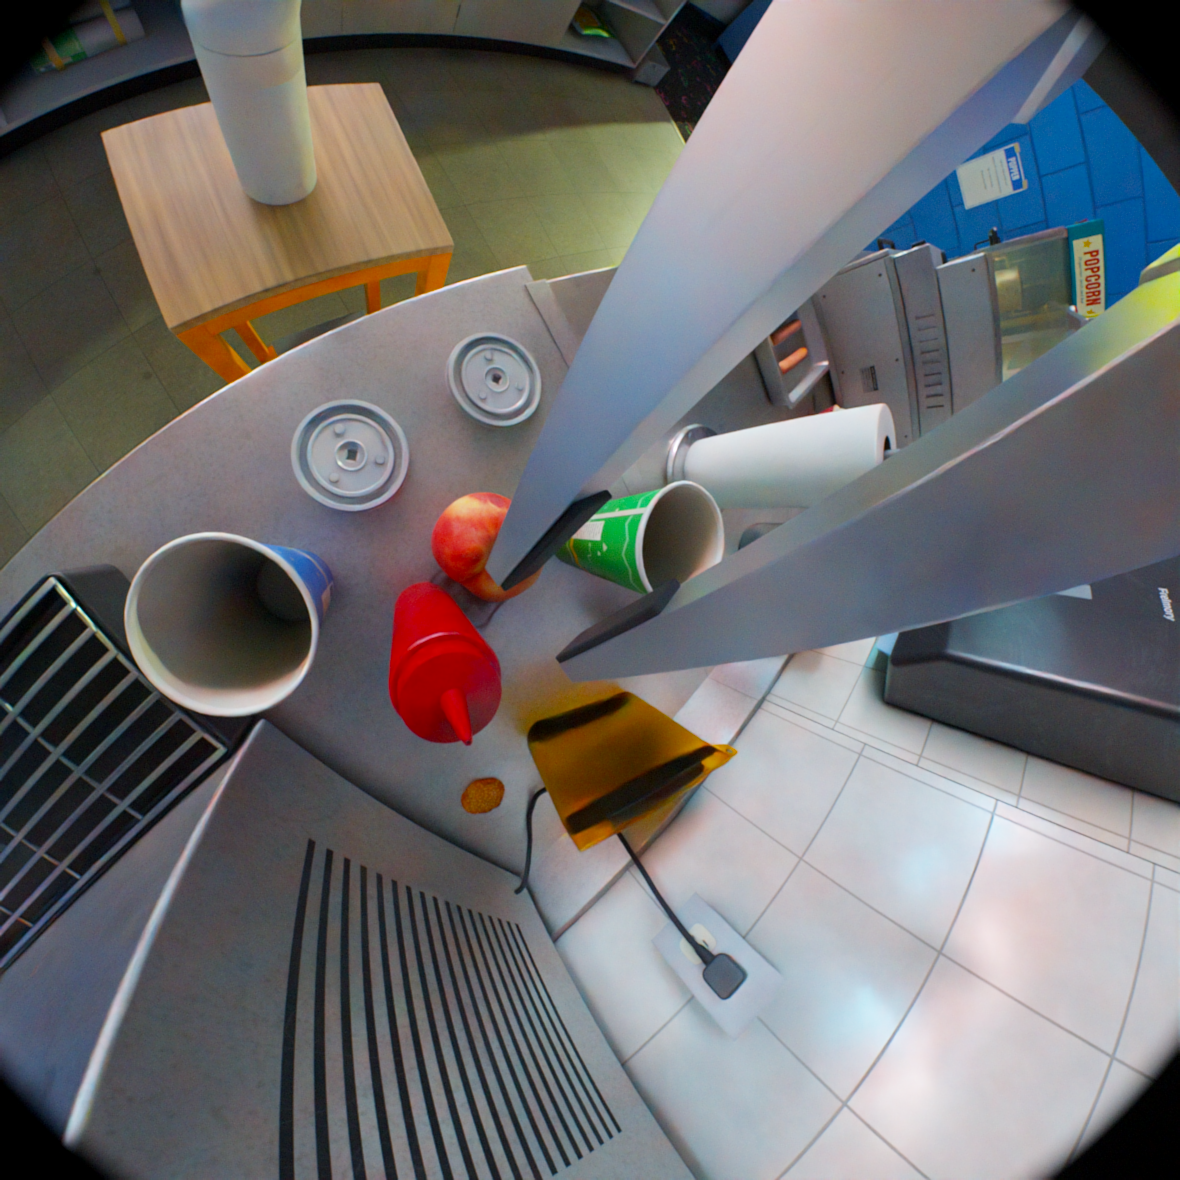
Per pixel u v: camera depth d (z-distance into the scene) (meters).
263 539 0.207
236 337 0.657
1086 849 0.121
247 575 0.188
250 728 0.199
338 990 0.099
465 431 0.276
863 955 0.179
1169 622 0.112
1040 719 0.185
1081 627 0.172
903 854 0.224
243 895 0.101
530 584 0.261
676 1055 0.176
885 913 0.195
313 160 0.206
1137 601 0.142
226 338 0.643
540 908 0.342
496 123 0.844
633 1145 0.098
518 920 0.283
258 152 0.156
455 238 0.910
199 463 0.173
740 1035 0.172
